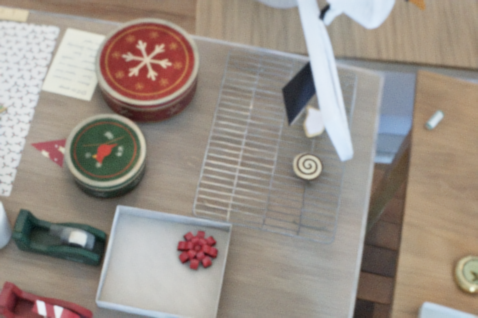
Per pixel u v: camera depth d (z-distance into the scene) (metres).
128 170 1.250
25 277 1.262
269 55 1.371
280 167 1.317
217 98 1.365
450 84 1.392
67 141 1.269
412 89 1.924
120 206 1.262
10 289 1.185
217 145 1.333
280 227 1.260
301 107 1.038
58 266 1.267
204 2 1.598
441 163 1.338
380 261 2.036
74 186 1.313
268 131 1.319
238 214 1.290
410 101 1.912
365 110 1.352
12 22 1.432
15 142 1.344
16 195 1.310
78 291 1.252
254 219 1.287
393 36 1.563
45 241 1.270
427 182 1.326
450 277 1.267
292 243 1.272
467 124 1.363
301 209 1.270
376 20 0.812
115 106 1.325
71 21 1.429
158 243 1.273
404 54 1.548
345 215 1.286
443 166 1.336
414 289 1.262
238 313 1.235
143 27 1.331
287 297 1.241
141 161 1.253
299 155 1.296
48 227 1.261
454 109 1.374
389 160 2.001
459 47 1.554
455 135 1.356
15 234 1.217
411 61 1.543
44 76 1.388
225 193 1.282
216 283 1.249
